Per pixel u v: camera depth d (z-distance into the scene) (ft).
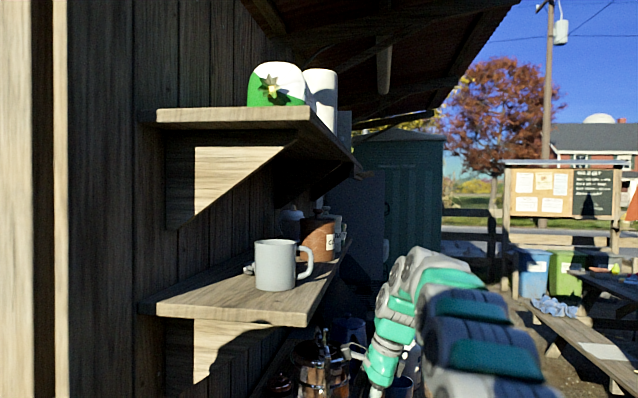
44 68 1.816
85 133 1.807
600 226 55.262
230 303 2.198
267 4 5.651
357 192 9.371
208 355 2.461
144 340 2.302
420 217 16.873
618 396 9.619
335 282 5.684
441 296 1.587
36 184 1.787
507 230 19.447
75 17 1.735
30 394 1.793
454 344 1.318
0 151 1.780
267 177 4.706
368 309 5.672
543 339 13.220
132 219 2.195
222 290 2.468
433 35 8.202
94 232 1.878
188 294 2.367
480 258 20.532
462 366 1.240
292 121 2.063
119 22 2.023
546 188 19.049
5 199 1.783
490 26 8.202
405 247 17.023
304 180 4.987
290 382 4.080
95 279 1.891
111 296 2.006
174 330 2.497
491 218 20.456
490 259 20.445
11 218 1.781
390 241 17.130
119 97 2.035
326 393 3.072
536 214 19.182
